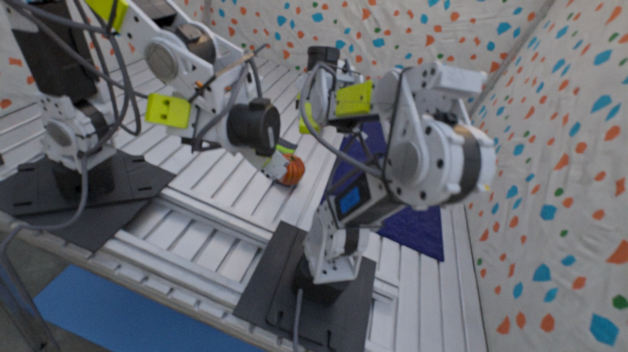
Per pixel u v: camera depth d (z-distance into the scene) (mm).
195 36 349
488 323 687
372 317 632
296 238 647
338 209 438
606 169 561
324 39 1280
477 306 729
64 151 508
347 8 1192
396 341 608
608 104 618
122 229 624
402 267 749
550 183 682
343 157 358
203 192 738
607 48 685
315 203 821
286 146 959
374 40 1231
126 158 670
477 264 816
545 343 534
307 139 1029
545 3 1016
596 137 612
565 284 544
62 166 530
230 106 368
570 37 837
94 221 556
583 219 563
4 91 712
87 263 565
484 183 296
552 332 530
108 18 344
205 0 1301
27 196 543
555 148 713
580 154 634
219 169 809
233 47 391
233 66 364
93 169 545
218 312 551
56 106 451
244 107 391
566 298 531
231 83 421
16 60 709
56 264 1368
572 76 761
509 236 740
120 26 349
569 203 609
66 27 430
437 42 1175
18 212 518
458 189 280
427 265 777
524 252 671
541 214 669
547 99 821
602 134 601
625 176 520
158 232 629
